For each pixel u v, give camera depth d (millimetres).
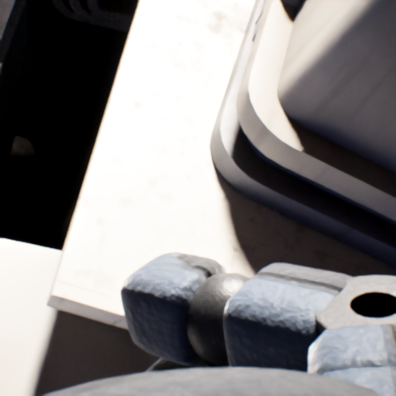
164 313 97
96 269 374
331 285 87
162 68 484
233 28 542
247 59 493
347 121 396
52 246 1475
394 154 407
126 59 475
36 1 834
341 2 381
